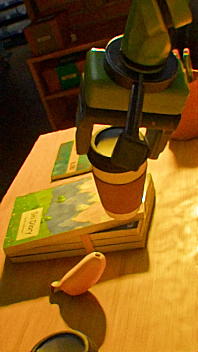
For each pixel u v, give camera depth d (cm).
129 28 45.6
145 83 46.8
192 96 96.1
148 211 80.1
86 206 79.8
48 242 76.2
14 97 438.3
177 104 50.1
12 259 80.9
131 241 74.6
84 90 50.6
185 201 81.7
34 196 88.0
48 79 291.5
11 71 522.6
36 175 106.7
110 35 275.7
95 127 119.4
